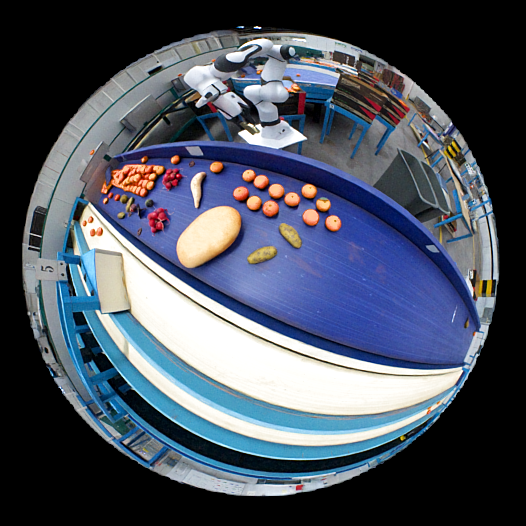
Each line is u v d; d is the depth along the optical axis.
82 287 0.543
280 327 0.436
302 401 0.328
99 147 0.448
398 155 0.579
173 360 0.363
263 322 0.423
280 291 0.495
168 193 0.611
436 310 0.357
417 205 0.589
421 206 0.571
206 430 0.294
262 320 0.437
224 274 0.527
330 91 0.755
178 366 0.349
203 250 0.458
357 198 0.447
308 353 0.352
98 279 0.322
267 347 0.366
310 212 0.459
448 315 0.318
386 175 0.837
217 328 0.390
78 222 0.697
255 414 0.271
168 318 0.416
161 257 0.576
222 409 0.265
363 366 0.317
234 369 0.371
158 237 0.590
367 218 0.472
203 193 0.576
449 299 0.332
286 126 0.664
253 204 0.494
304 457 0.183
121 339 0.451
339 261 0.476
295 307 0.482
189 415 0.344
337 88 0.559
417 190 0.505
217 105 0.307
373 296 0.443
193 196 0.554
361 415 0.261
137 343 0.327
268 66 0.234
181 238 0.481
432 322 0.355
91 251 0.329
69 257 0.274
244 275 0.516
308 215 0.460
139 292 0.445
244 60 0.120
